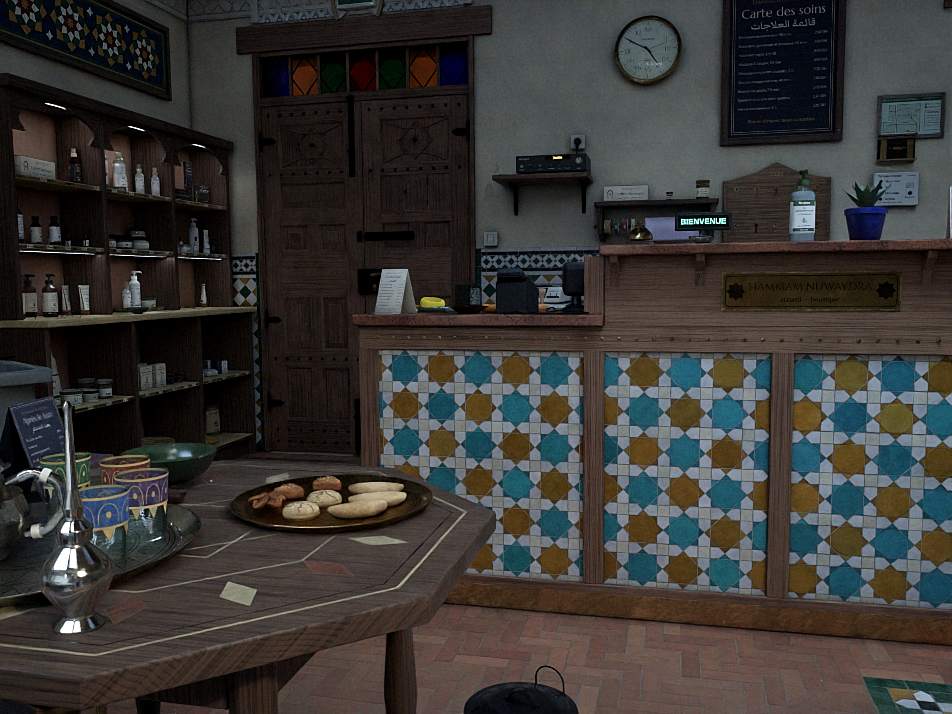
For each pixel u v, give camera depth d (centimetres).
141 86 444.6
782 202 419.8
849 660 221.8
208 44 487.3
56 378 362.9
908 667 217.5
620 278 242.0
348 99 469.9
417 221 467.5
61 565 70.8
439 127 460.8
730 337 235.7
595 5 434.2
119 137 428.8
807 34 410.8
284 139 482.9
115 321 368.8
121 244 403.0
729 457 239.8
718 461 240.6
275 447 501.2
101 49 415.1
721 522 242.0
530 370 251.0
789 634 238.3
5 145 327.6
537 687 151.4
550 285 453.3
